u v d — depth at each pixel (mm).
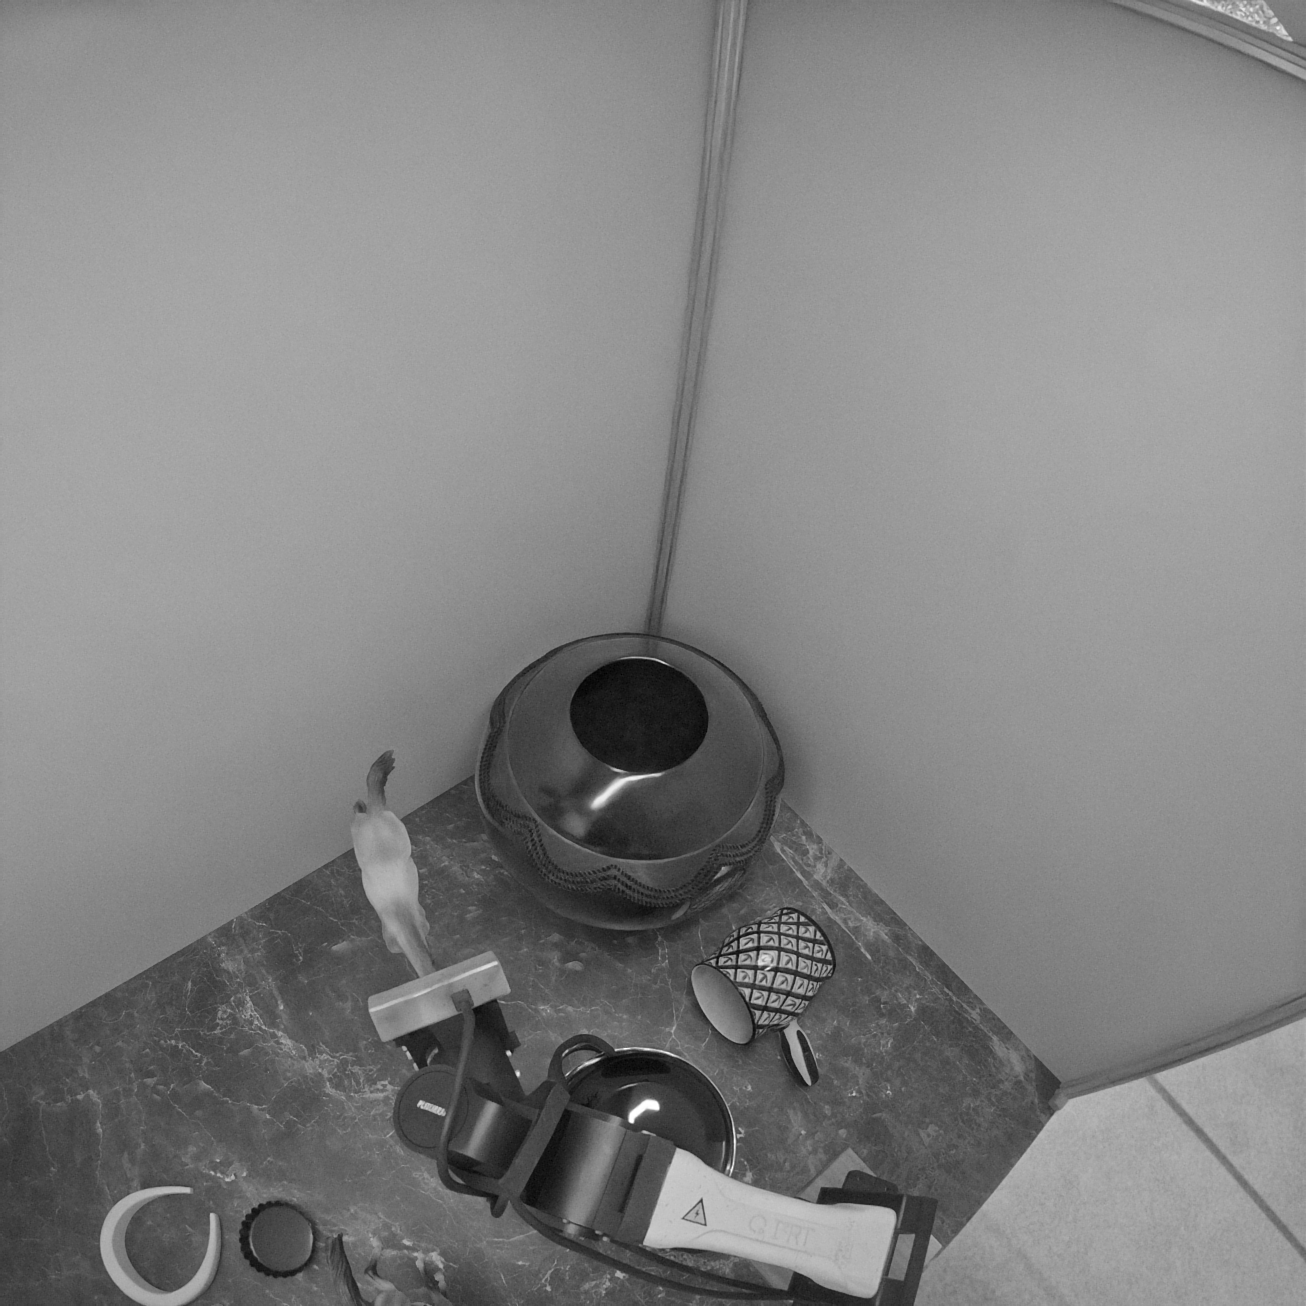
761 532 880
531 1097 442
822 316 650
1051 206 420
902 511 687
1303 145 251
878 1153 781
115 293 422
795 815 1099
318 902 1018
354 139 450
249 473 583
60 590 532
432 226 534
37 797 639
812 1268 372
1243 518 402
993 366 530
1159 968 610
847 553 777
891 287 572
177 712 695
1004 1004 858
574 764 779
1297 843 436
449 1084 402
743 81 568
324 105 420
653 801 755
